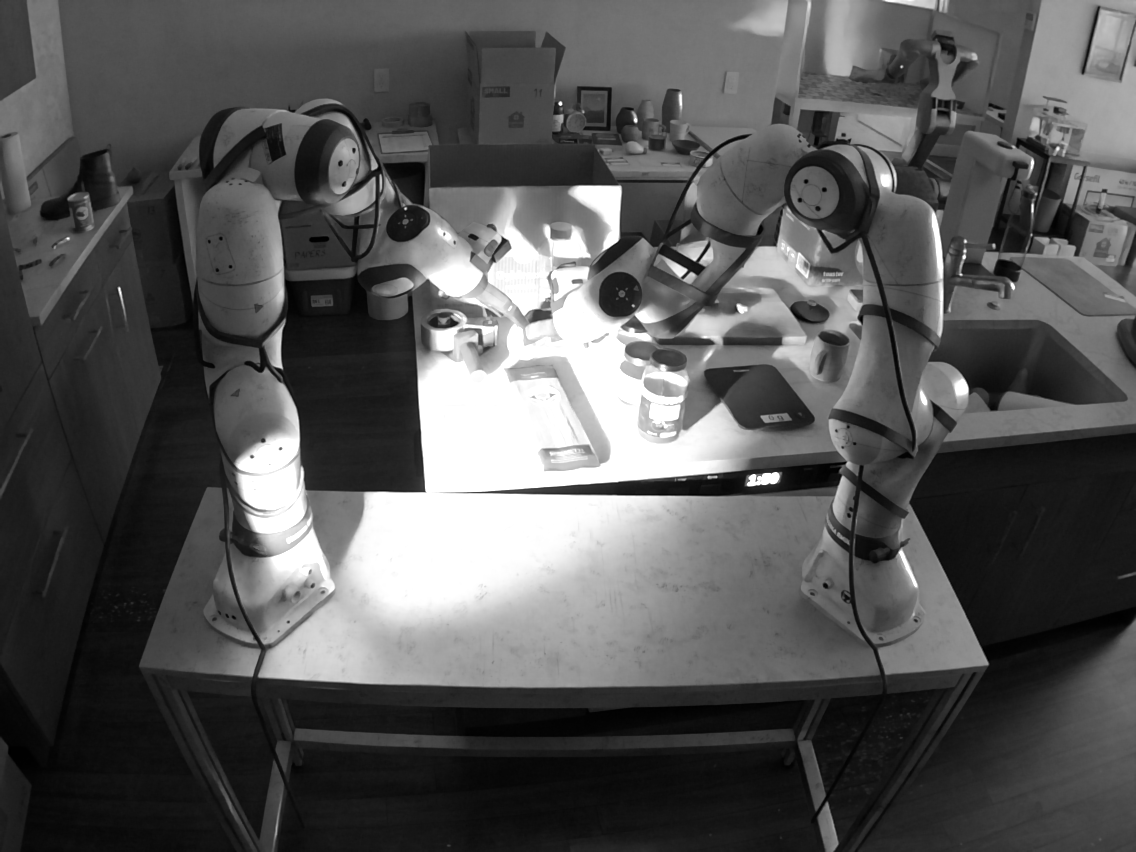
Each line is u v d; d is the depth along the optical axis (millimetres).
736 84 3930
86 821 1708
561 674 1158
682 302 1326
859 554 1218
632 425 1623
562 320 1381
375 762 1972
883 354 1066
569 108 3885
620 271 1269
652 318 1351
